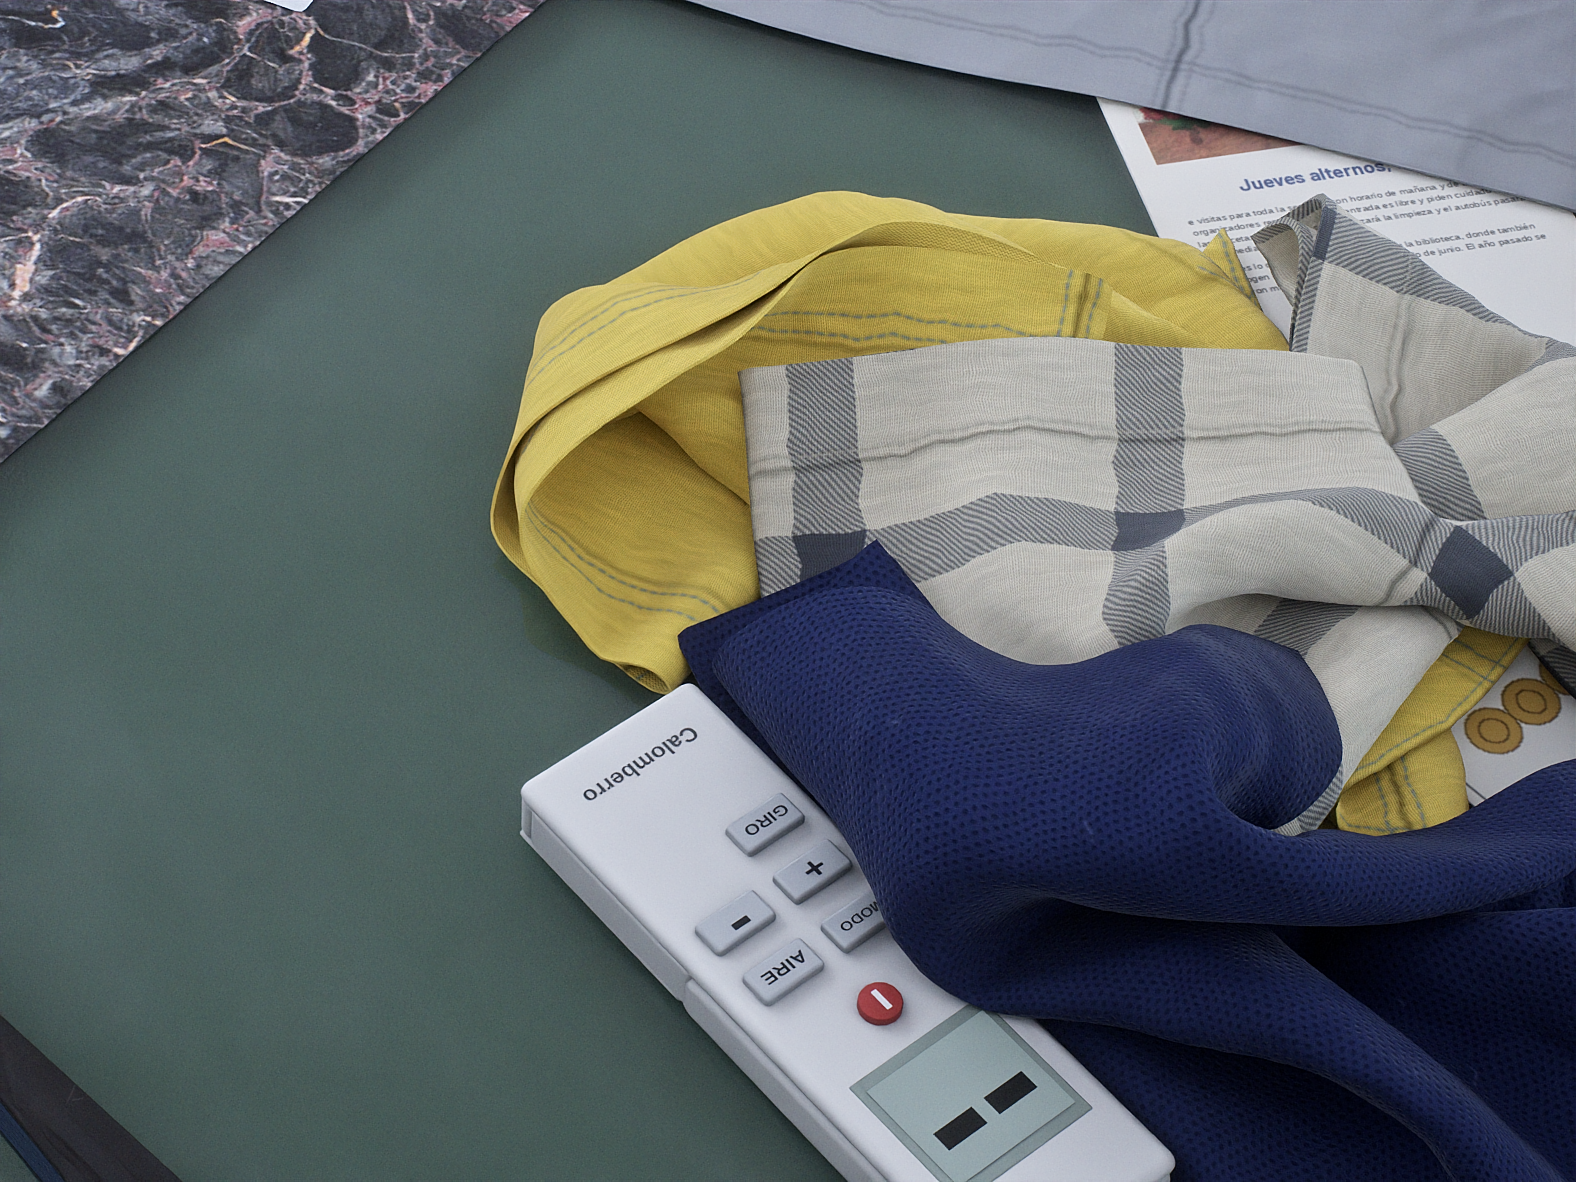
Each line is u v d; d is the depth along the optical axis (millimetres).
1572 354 861
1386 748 793
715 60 961
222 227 908
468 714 821
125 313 889
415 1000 772
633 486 854
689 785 779
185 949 779
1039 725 741
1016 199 930
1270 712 751
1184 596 794
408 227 919
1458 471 831
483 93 951
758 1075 748
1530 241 914
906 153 940
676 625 818
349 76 944
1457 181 926
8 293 892
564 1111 756
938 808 732
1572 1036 735
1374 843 736
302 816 802
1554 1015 735
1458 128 937
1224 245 906
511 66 958
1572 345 892
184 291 894
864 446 842
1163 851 715
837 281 859
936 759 738
